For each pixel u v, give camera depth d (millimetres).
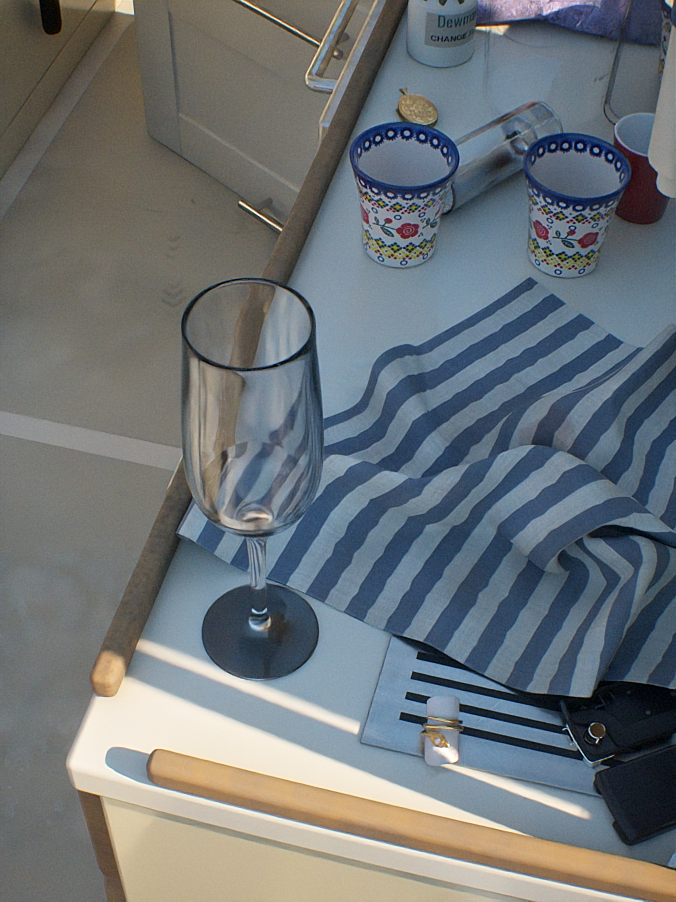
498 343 878
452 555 779
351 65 1125
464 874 684
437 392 851
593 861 656
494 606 759
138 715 724
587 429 799
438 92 1035
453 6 1012
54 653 1811
